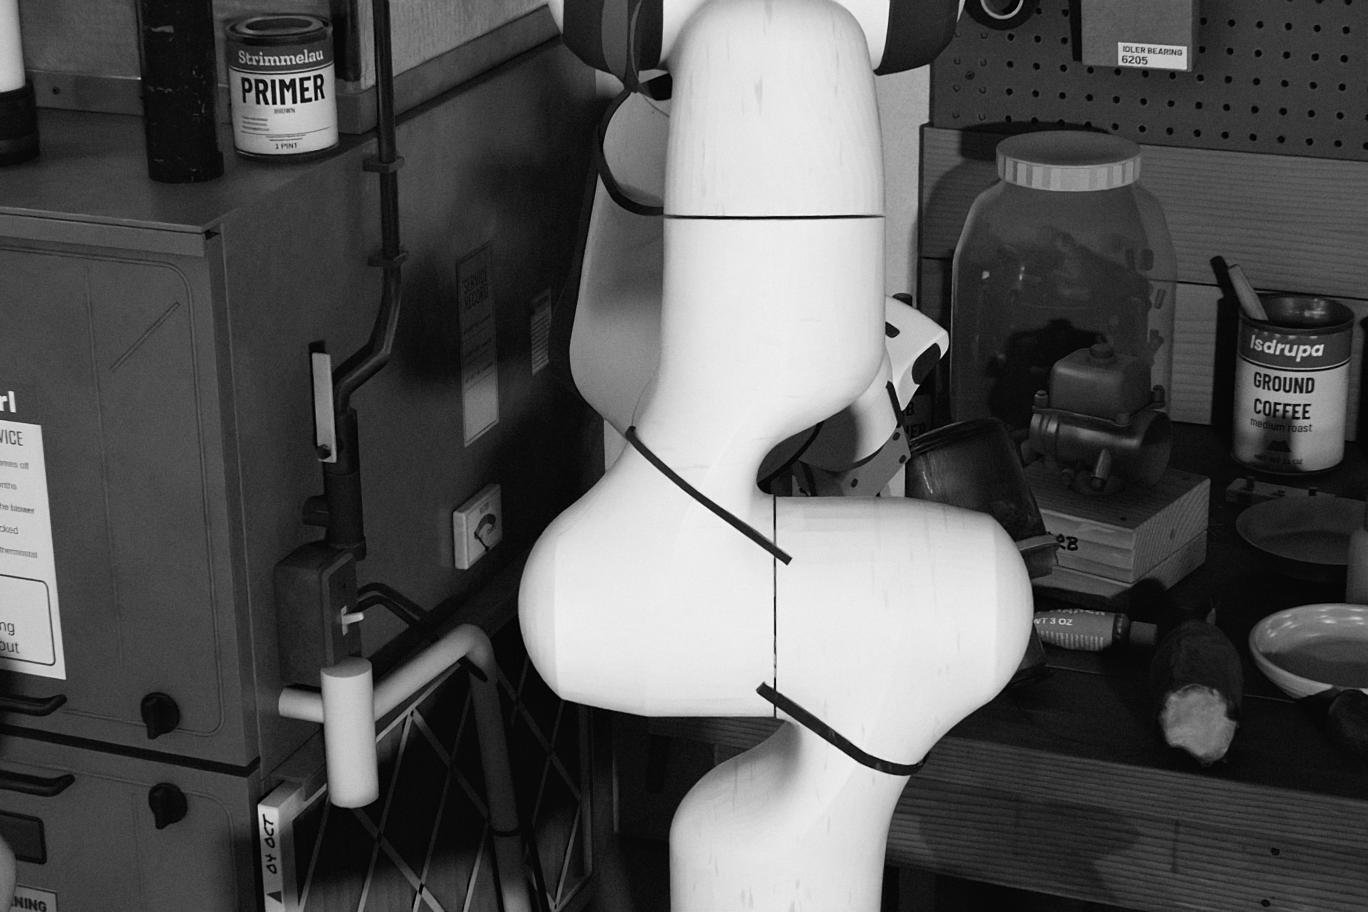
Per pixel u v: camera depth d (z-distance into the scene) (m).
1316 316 2.535
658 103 1.553
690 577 1.339
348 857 2.374
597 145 1.675
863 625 1.337
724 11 1.332
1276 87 2.493
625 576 1.344
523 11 2.593
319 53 2.216
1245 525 2.312
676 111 1.347
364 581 2.376
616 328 1.760
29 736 2.300
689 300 1.341
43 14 2.391
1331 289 2.536
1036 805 2.036
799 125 1.315
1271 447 2.491
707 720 2.092
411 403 2.421
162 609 2.198
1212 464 2.530
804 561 1.344
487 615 2.548
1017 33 2.565
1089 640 2.142
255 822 2.245
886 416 1.823
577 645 1.352
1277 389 2.470
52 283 2.133
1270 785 1.940
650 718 2.111
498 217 2.546
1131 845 2.018
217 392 2.109
